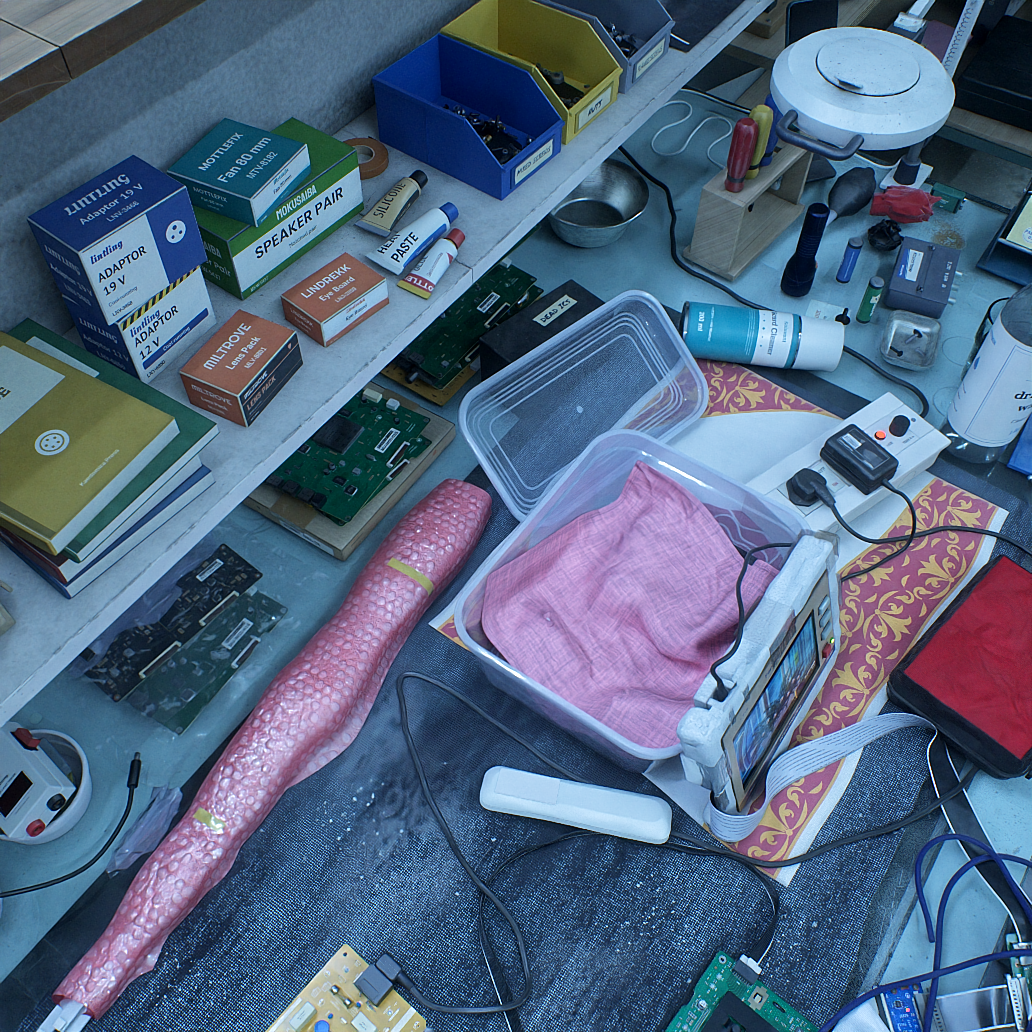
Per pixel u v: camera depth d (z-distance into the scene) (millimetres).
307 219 974
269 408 883
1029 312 1091
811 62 1000
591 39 1117
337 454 1132
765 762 933
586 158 1091
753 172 1292
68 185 863
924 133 971
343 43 1059
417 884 901
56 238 782
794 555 929
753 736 897
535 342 1169
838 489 1103
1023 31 2493
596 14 1226
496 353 1164
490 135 1087
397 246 977
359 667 982
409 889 899
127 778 969
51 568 746
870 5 1659
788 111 979
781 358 1229
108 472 756
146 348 876
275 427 871
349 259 949
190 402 883
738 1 1273
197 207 928
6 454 765
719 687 835
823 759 966
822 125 969
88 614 765
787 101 986
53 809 866
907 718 975
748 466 1174
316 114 1076
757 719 894
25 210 840
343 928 879
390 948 871
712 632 992
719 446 1191
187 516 817
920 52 1014
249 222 912
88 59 567
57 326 925
